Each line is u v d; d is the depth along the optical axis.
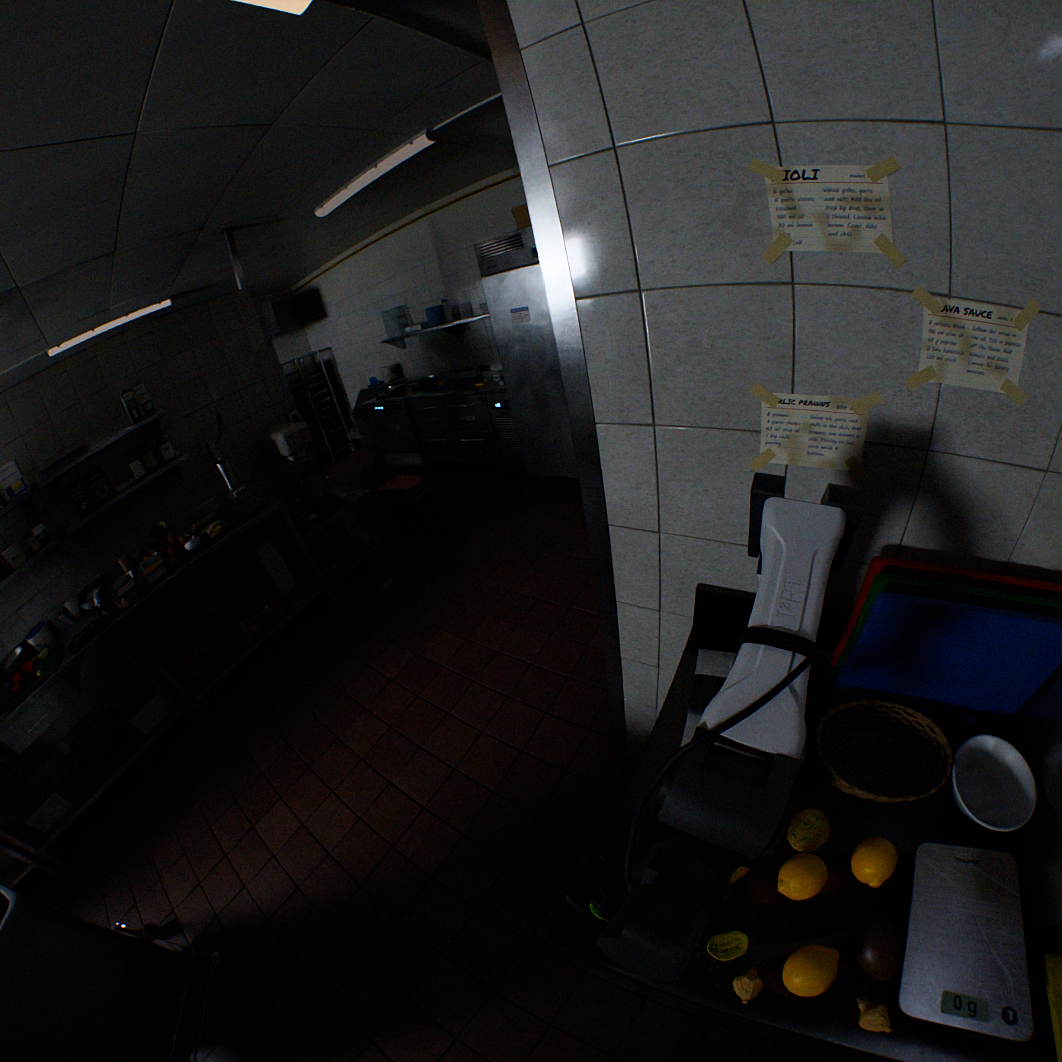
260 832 1.191
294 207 2.056
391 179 2.200
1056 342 0.194
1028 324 0.211
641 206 0.411
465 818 1.242
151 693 1.619
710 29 0.222
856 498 0.236
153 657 1.453
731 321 0.441
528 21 0.290
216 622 2.073
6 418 0.990
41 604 1.237
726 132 0.302
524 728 1.553
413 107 1.294
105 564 1.603
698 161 0.341
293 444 2.205
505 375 2.884
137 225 1.170
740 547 0.614
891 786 0.356
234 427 2.267
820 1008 0.170
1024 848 0.181
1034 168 0.125
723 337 0.458
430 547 2.913
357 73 0.890
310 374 5.189
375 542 2.834
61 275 1.062
